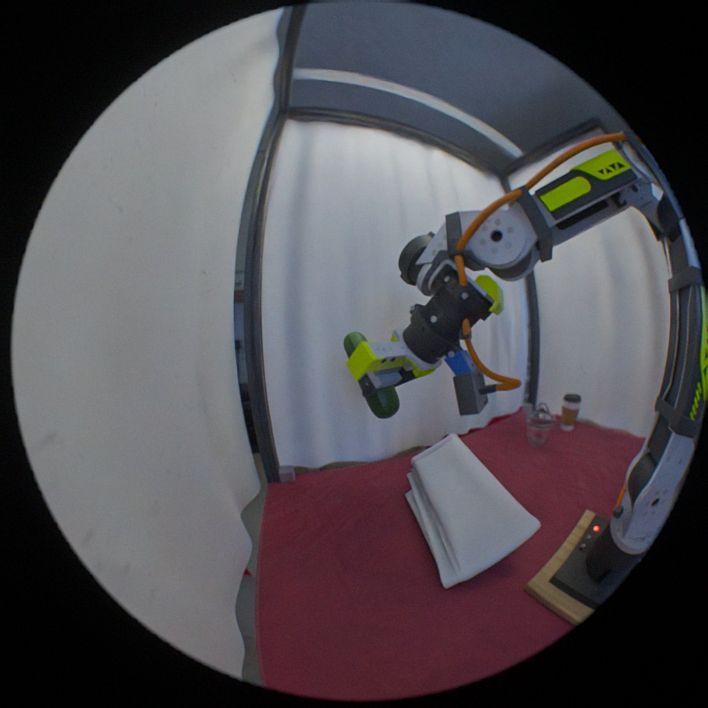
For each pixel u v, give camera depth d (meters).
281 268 0.404
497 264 0.142
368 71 0.451
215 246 0.245
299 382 0.418
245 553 0.162
